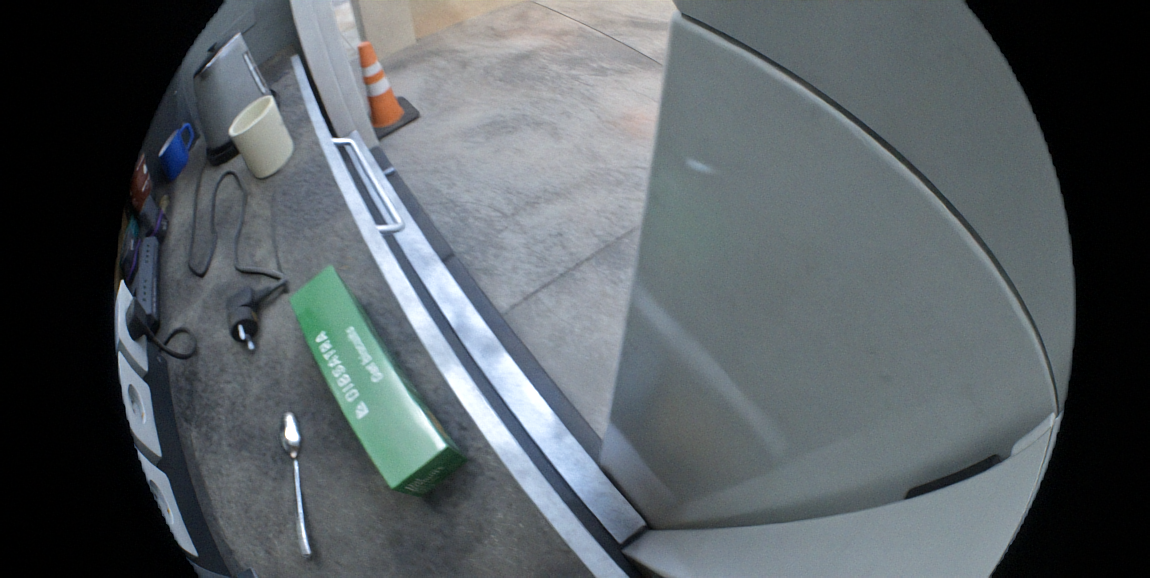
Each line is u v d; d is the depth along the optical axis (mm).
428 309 708
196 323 353
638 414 281
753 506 205
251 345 335
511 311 1341
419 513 286
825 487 136
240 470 283
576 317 1335
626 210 1540
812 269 93
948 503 63
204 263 395
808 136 73
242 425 305
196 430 292
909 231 64
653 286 164
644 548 411
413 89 1950
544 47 2128
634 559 402
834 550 98
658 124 108
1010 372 52
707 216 114
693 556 229
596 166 1647
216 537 237
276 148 443
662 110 103
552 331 1311
